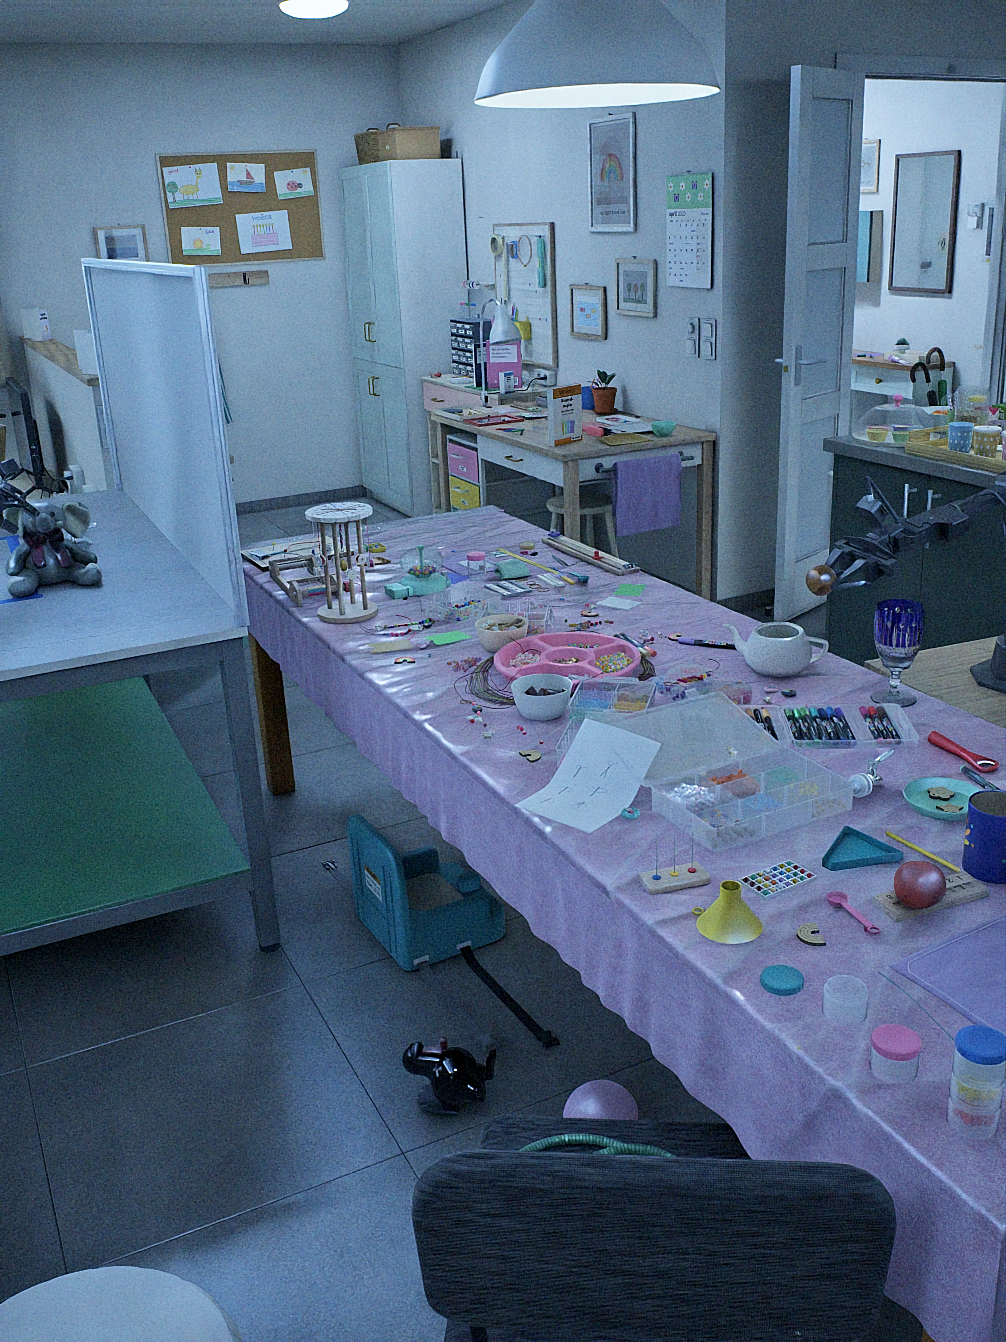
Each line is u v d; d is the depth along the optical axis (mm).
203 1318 1371
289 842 3342
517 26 1961
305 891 3093
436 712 2228
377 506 7177
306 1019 2594
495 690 2314
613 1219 1041
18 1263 1993
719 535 4894
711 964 1453
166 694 4439
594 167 5154
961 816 1748
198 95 6355
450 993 2661
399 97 6830
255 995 2682
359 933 2901
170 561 3085
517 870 1906
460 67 6103
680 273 4749
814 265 4481
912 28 4588
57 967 2812
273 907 2806
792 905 1567
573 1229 1054
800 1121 1317
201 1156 2218
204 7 5256
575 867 1713
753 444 4835
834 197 4515
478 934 2800
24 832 2953
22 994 2716
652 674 2355
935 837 1716
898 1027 1264
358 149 6645
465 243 6445
